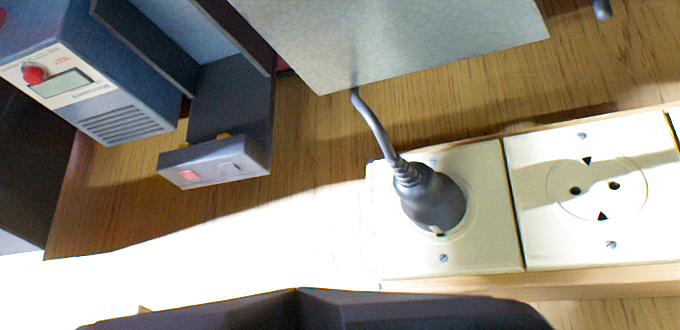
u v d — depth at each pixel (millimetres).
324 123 540
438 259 385
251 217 534
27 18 532
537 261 351
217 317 98
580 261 338
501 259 363
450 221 382
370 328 89
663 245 319
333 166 511
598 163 358
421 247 395
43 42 492
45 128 663
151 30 544
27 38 511
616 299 348
